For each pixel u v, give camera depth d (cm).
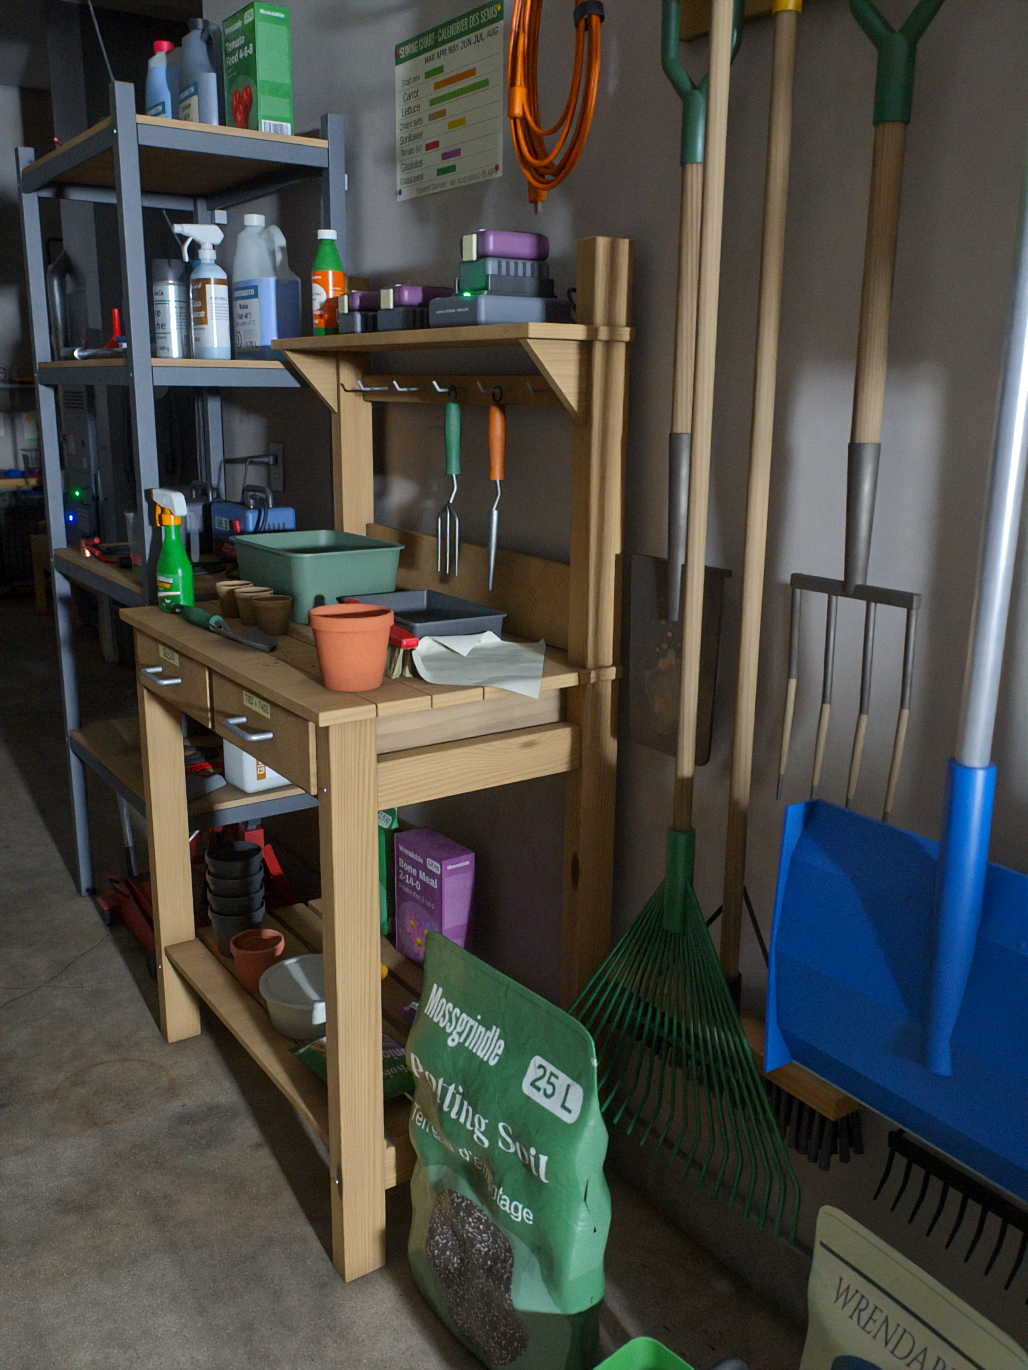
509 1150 150.6
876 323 132.2
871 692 147.5
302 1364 163.6
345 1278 178.2
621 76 170.1
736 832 160.6
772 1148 148.4
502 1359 156.2
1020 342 100.7
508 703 179.0
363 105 231.1
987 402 129.3
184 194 290.9
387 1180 179.3
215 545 272.2
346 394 234.7
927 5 122.2
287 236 266.4
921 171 132.2
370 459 240.6
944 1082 118.3
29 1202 195.2
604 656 181.3
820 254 145.2
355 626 160.7
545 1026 146.3
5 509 780.8
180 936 238.9
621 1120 200.7
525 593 198.8
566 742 181.2
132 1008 256.2
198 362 226.6
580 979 192.9
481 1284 156.8
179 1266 181.5
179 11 496.3
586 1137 140.6
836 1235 134.9
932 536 137.3
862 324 133.2
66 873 326.3
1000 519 104.2
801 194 146.4
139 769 269.6
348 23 231.7
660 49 163.0
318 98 245.9
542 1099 145.7
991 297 127.2
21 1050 239.6
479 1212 156.2
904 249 135.3
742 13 144.0
